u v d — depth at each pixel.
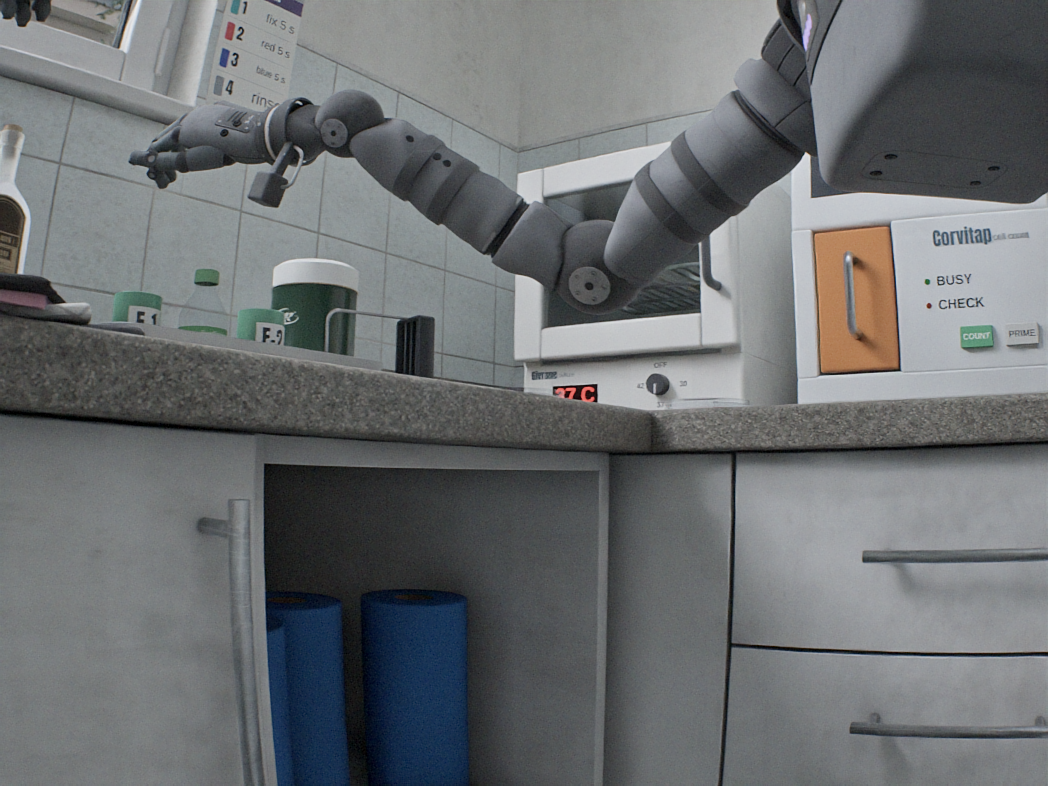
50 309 0.312
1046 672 0.554
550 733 0.771
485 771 0.811
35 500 0.306
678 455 0.774
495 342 1.569
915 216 0.768
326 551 0.972
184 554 0.376
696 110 1.435
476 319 1.523
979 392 0.718
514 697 0.799
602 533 0.768
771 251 1.074
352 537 0.947
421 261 1.399
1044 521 0.574
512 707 0.799
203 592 0.384
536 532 0.802
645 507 0.788
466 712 0.783
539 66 1.653
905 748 0.616
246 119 0.684
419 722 0.738
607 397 1.047
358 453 0.514
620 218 0.634
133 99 0.886
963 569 0.611
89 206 0.862
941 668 0.610
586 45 1.590
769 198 1.086
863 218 0.800
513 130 1.651
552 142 1.611
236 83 1.053
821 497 0.691
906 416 0.632
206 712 0.374
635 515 0.793
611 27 1.559
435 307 1.426
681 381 0.991
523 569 0.807
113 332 0.328
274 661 0.587
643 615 0.777
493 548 0.830
